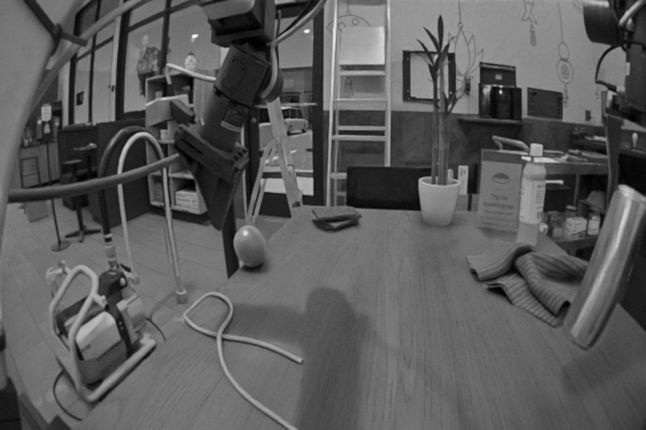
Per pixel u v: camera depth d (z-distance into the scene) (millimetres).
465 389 243
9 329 494
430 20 2661
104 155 992
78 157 3035
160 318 1342
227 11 287
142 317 1087
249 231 523
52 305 626
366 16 2776
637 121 169
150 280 1709
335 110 2925
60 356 536
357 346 339
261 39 335
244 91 326
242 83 321
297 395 255
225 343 321
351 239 693
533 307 351
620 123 172
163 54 3421
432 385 260
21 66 51
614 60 1830
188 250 2309
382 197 1125
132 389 192
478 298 416
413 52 2700
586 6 216
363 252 623
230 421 204
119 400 167
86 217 2566
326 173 3010
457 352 306
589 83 2323
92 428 112
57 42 70
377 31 2709
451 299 427
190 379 244
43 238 1669
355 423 220
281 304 428
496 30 2532
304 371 292
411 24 2703
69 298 1115
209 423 193
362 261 582
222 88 318
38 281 1057
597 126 2298
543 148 2542
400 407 236
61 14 70
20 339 517
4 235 1270
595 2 201
